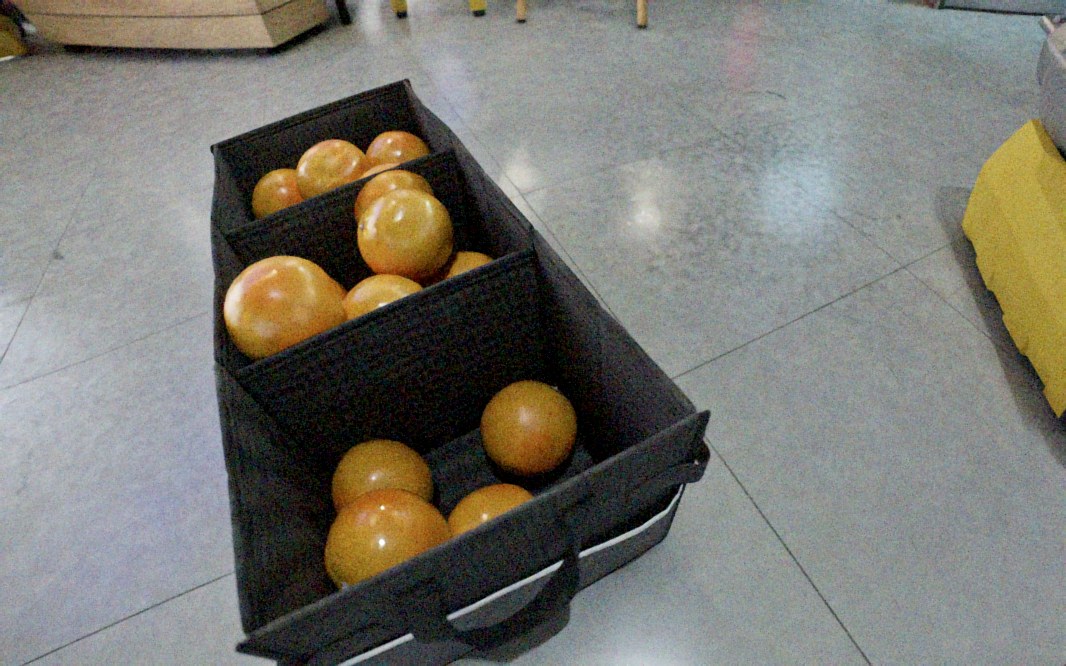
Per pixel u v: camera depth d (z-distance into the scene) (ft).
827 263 2.024
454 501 1.422
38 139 3.456
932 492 1.369
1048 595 1.156
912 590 1.198
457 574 0.763
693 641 1.168
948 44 3.934
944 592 1.186
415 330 1.161
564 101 3.095
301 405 1.125
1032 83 3.353
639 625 1.201
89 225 2.556
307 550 0.929
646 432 1.051
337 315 1.105
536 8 4.680
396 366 1.209
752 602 1.219
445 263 1.413
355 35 4.532
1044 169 1.583
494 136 2.821
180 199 2.663
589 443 1.528
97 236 2.473
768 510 1.376
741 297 1.910
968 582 1.196
